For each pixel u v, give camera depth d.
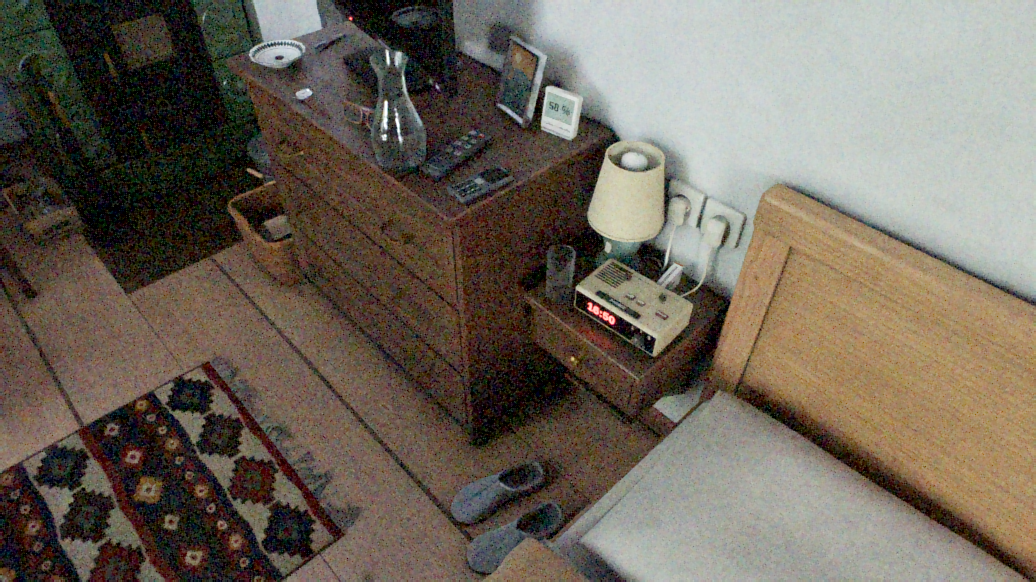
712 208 1.288
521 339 1.587
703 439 1.183
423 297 1.479
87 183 2.210
